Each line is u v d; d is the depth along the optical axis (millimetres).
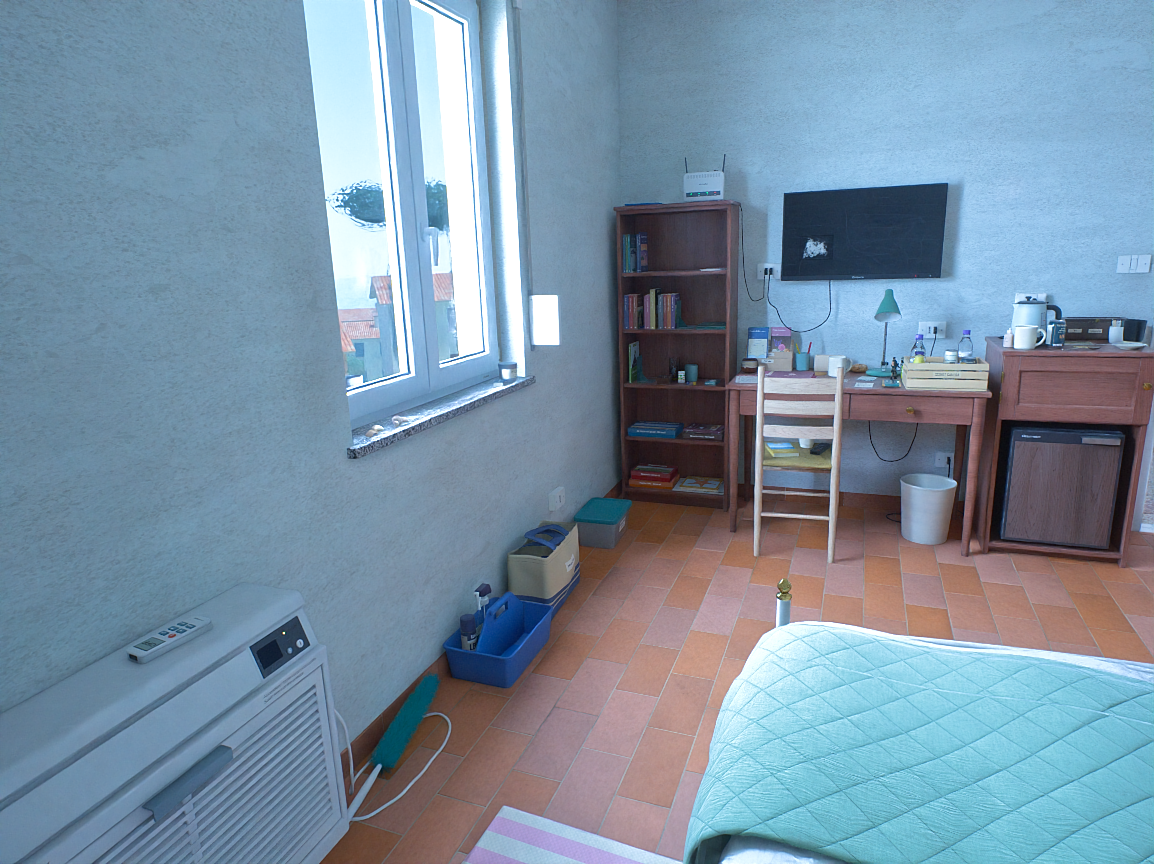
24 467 1188
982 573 3070
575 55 3263
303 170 1737
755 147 3661
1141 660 2406
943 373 3093
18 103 1151
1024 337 3007
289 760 1488
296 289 1736
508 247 2848
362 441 1999
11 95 1141
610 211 3819
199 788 1288
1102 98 3112
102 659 1319
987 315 3459
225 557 1581
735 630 2691
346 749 1998
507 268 2870
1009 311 3422
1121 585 2919
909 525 3411
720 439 3836
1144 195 3137
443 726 2206
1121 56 3057
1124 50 3048
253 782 1400
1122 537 3068
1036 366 2997
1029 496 3140
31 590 1208
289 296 1716
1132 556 3175
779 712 1341
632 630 2719
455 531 2497
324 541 1876
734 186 3741
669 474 3998
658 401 4143
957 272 3463
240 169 1563
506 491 2848
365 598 2049
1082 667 1459
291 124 1693
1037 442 3081
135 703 1205
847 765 1197
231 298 1559
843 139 3509
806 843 1057
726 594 2972
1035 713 1308
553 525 2999
